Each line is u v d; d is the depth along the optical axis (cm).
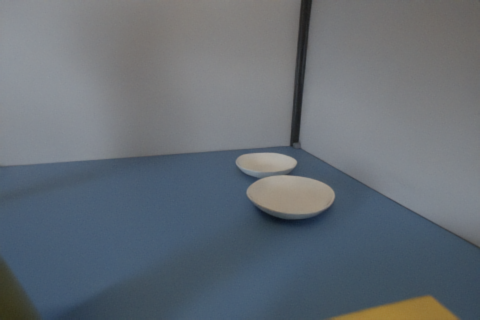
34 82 50.8
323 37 50.6
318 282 22.0
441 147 29.0
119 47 51.1
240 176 48.2
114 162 58.5
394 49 33.9
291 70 61.4
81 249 27.1
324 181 45.0
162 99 57.8
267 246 27.1
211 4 51.2
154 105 58.0
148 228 30.9
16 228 31.7
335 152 51.5
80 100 54.1
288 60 60.1
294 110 65.2
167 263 24.7
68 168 54.7
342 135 48.2
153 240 28.5
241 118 64.5
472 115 25.6
